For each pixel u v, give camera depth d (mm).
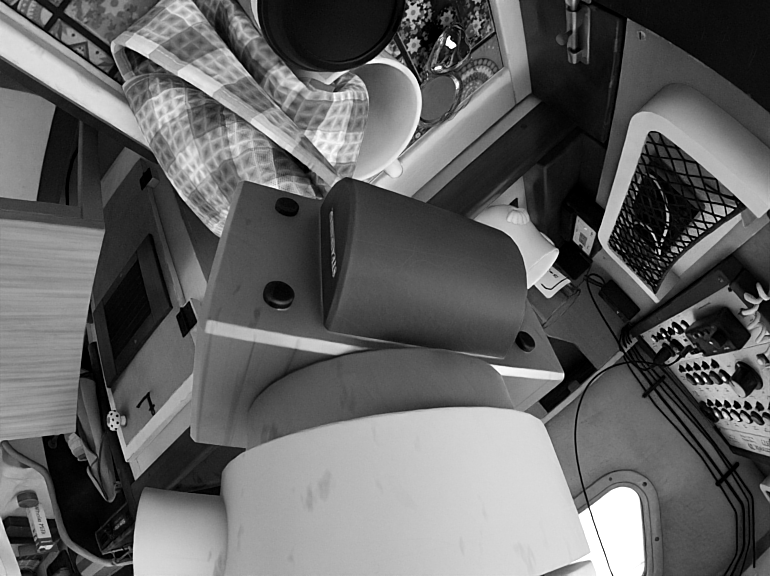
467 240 81
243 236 77
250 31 159
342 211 75
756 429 413
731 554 464
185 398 517
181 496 54
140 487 507
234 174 167
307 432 54
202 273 591
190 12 139
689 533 533
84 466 912
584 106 342
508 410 61
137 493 507
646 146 258
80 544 717
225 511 55
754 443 442
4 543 200
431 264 74
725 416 496
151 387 552
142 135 194
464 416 56
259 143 166
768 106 151
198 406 76
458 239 80
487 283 80
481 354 85
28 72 123
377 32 145
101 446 569
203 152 168
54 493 756
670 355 577
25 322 325
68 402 457
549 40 304
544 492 52
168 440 535
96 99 160
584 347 751
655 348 653
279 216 88
